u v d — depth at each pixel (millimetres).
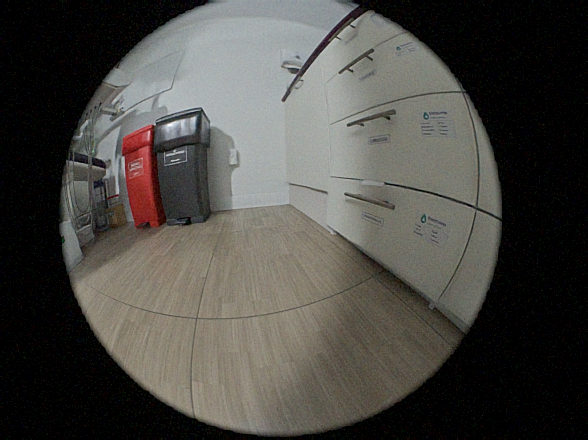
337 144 432
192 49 432
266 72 768
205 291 271
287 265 388
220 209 1021
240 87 774
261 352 145
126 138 396
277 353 144
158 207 669
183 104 685
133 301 156
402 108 157
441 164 115
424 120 118
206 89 699
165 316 167
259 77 775
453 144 73
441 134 93
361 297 240
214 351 131
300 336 175
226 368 104
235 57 633
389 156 242
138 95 429
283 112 931
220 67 644
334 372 96
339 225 471
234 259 416
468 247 61
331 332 174
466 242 65
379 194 285
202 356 114
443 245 118
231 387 71
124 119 464
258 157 996
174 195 648
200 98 715
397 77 119
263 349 151
